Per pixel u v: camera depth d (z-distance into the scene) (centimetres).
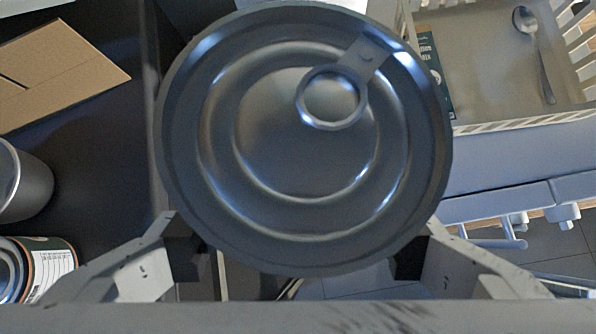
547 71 35.7
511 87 35.7
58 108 31.9
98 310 5.3
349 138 7.7
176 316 5.1
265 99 7.8
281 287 90.2
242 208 6.9
